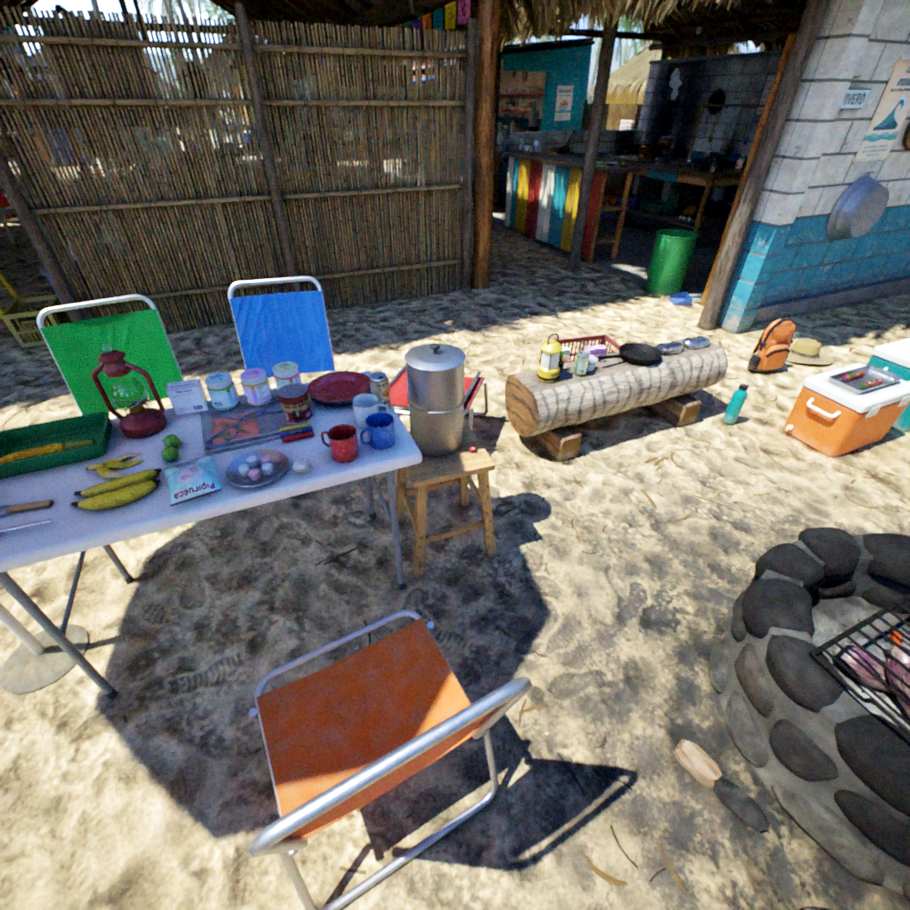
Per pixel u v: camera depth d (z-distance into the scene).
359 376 1.743
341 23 7.127
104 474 1.319
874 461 2.552
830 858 1.218
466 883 1.179
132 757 1.404
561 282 5.022
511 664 1.633
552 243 6.133
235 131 3.379
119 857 1.217
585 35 7.881
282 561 1.996
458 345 3.735
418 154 3.939
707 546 2.068
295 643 1.696
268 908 1.140
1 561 1.092
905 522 2.186
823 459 2.564
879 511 2.245
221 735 1.449
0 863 1.209
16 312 3.719
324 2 6.396
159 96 3.127
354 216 4.032
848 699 1.134
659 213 6.506
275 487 1.292
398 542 1.714
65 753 1.412
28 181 3.103
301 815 0.579
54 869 1.197
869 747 1.034
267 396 1.630
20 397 3.074
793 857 1.218
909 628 1.503
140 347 2.180
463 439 1.853
